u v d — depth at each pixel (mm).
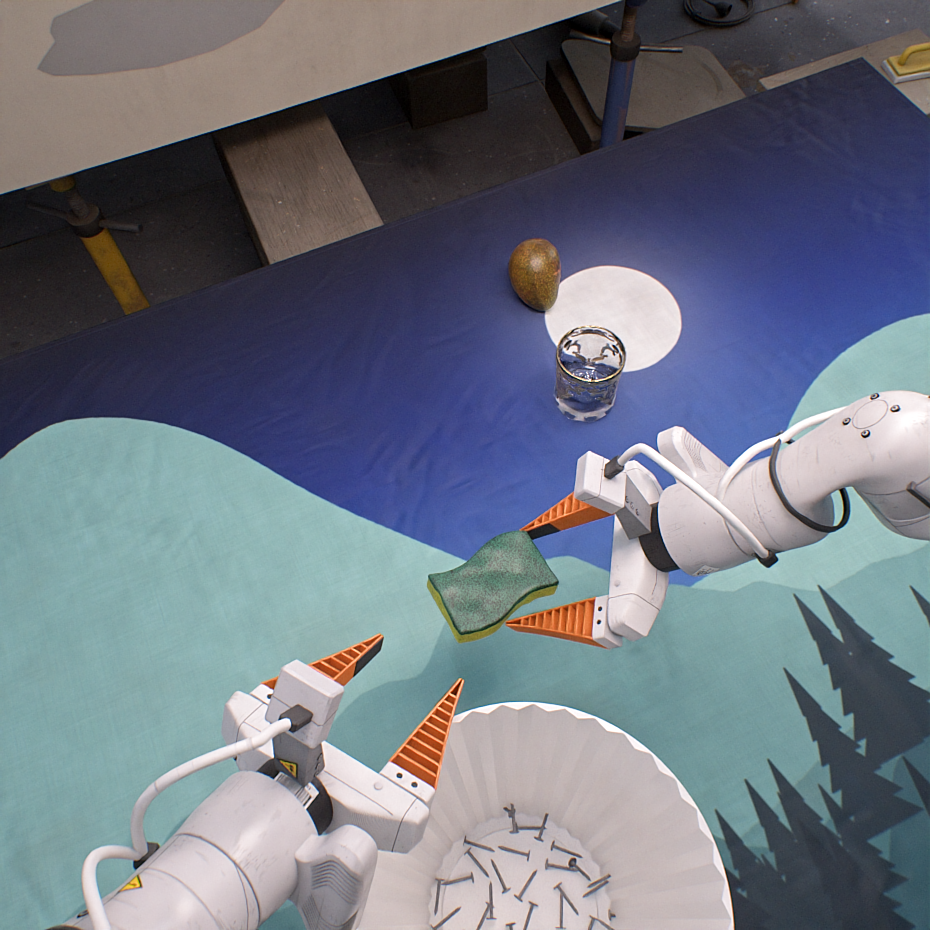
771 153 1307
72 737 907
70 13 1214
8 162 1400
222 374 1137
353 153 2634
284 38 1413
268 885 458
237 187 1753
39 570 1005
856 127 1329
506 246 1232
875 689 902
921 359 1109
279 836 470
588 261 1212
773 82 1997
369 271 1218
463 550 998
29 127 1356
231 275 2404
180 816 864
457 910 807
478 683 920
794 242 1216
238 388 1125
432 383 1117
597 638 665
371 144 2652
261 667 938
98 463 1075
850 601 951
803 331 1138
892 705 893
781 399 1086
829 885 813
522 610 959
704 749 878
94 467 1072
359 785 527
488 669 927
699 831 605
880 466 517
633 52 1974
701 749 878
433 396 1107
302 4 1371
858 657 919
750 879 818
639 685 913
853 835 833
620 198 1271
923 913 799
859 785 856
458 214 1267
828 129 1329
